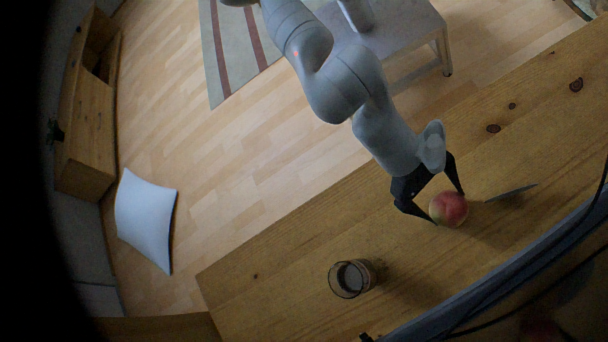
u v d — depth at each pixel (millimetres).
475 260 674
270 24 385
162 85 1462
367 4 997
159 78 1484
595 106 799
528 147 765
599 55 853
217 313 593
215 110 1388
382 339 443
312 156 1300
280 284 643
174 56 1538
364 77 376
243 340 573
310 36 379
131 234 993
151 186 1174
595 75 831
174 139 1330
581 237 413
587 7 1392
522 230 696
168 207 1140
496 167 749
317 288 645
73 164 788
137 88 1468
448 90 1398
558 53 855
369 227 702
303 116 1367
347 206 719
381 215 712
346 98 369
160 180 1240
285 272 655
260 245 677
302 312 620
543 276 353
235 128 1350
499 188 732
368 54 383
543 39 1485
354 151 1307
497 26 1513
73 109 865
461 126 786
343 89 364
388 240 691
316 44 387
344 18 1102
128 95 1452
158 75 1493
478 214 711
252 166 1282
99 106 1177
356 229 700
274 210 1212
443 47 1194
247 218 1194
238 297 619
